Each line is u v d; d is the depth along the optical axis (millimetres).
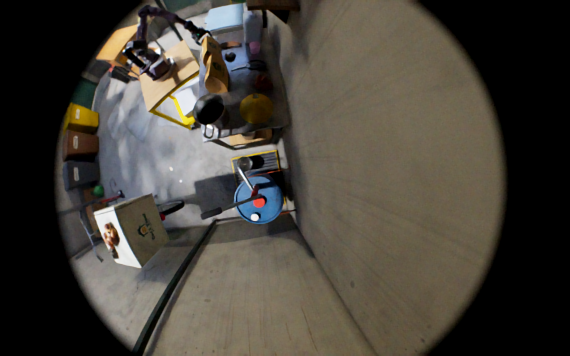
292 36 358
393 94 134
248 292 569
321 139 440
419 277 109
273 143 1555
